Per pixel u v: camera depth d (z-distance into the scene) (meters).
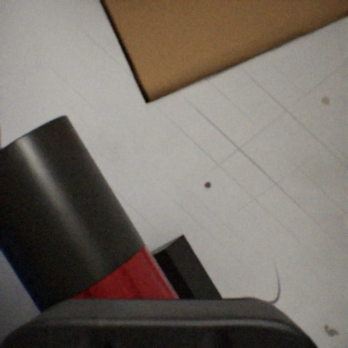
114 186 0.284
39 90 0.283
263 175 0.265
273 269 0.273
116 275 0.219
